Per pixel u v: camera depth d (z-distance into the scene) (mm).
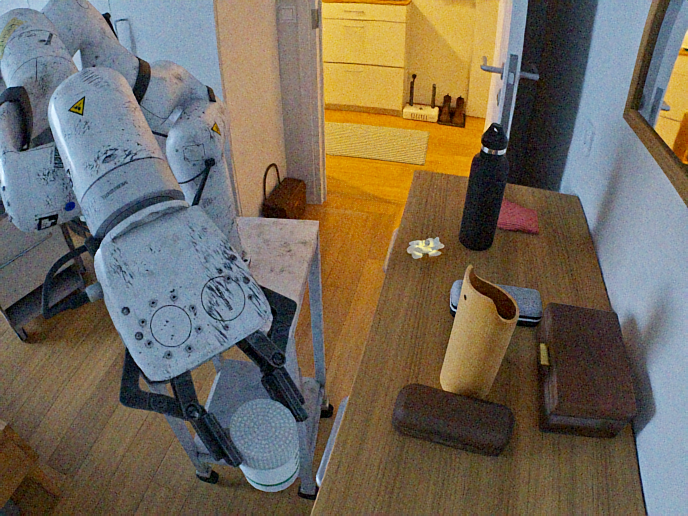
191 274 285
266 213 2169
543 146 1580
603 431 531
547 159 1493
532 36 1655
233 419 282
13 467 976
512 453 544
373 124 3438
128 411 1467
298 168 2410
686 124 495
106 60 577
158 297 271
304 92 2111
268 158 2154
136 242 276
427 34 3296
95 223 274
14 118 342
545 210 1010
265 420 283
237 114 1752
